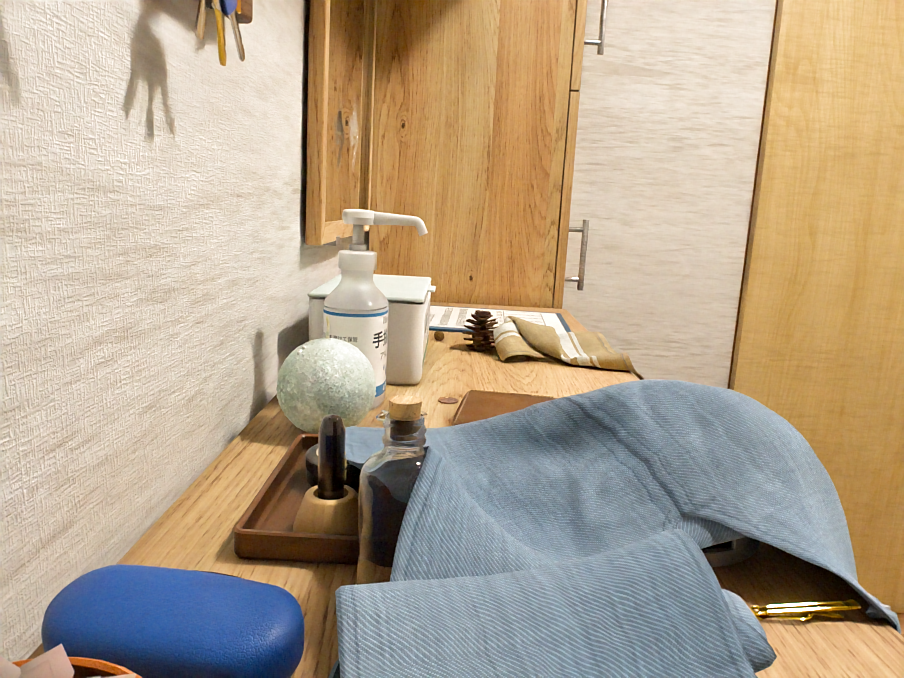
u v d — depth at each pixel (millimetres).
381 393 623
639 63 1715
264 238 625
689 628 238
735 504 358
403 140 1266
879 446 1862
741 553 377
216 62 477
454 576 274
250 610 258
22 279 273
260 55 579
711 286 1822
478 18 1225
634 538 354
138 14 358
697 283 1820
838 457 1868
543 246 1303
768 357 1814
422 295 709
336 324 591
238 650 243
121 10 339
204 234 474
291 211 722
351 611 232
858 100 1689
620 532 357
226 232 520
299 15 706
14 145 263
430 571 273
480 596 248
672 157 1759
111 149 339
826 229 1750
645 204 1781
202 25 357
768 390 1831
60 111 293
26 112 269
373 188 1282
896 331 1801
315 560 351
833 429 1852
